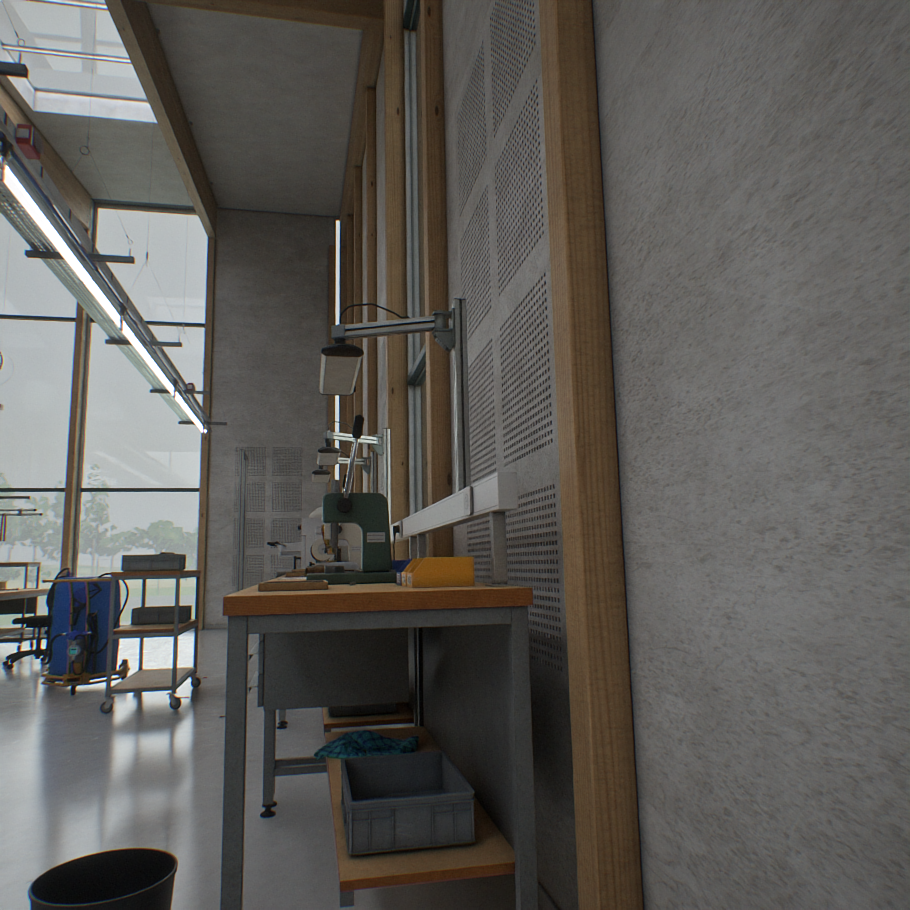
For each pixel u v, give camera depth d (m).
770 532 1.016
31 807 2.944
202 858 2.388
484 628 1.945
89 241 4.950
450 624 1.596
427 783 2.049
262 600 1.514
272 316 12.388
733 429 1.107
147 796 3.055
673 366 1.292
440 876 1.549
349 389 2.572
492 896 2.072
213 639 9.763
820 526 0.917
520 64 2.264
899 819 0.790
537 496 2.053
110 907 1.397
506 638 1.729
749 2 1.077
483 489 1.855
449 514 2.300
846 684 0.870
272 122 9.410
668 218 1.315
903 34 0.796
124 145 10.100
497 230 2.524
